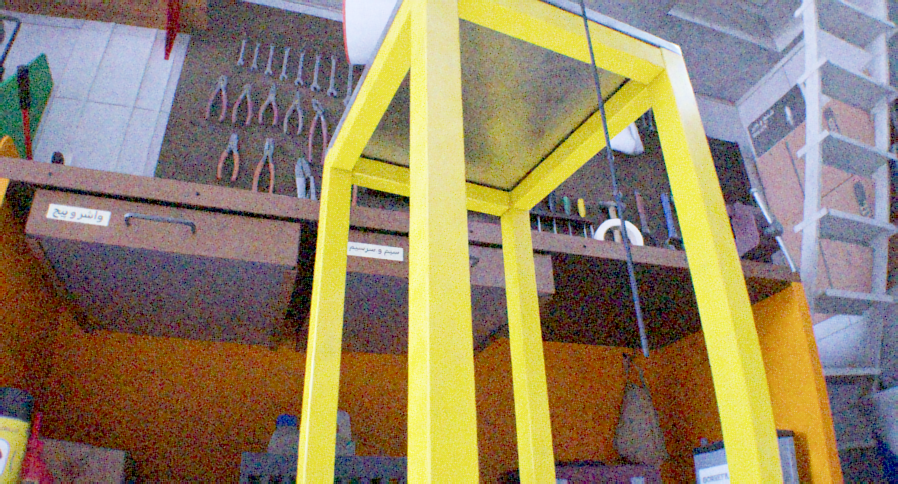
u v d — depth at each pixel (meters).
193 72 1.816
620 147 2.199
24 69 1.212
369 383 1.577
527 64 0.730
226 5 1.977
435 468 0.364
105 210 0.969
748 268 1.367
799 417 1.345
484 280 1.142
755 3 2.478
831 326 2.054
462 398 0.393
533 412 0.830
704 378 1.703
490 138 0.865
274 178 1.722
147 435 1.347
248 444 1.415
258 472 0.918
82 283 1.099
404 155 0.900
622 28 0.685
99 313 1.252
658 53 0.699
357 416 1.528
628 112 0.763
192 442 1.375
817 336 2.113
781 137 2.416
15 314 1.082
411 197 0.487
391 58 0.668
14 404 0.814
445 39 0.542
